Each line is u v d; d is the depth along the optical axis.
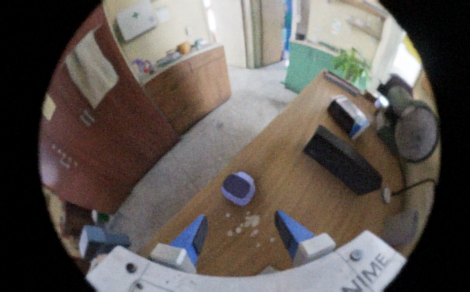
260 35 1.613
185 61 0.833
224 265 0.117
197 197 0.177
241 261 0.120
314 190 0.162
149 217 0.901
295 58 1.186
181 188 1.063
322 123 0.230
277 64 2.360
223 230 0.148
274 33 1.673
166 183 1.101
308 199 0.157
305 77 1.302
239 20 1.324
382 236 0.068
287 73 1.464
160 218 0.902
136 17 0.298
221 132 1.372
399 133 0.092
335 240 0.110
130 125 0.746
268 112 1.472
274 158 0.200
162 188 1.073
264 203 0.164
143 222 0.865
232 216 0.158
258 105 1.559
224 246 0.134
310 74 1.212
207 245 0.136
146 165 1.095
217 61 1.076
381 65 0.356
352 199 0.138
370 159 0.166
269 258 0.118
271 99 1.610
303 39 0.924
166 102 0.960
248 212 0.159
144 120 0.843
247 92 1.749
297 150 0.203
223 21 1.475
